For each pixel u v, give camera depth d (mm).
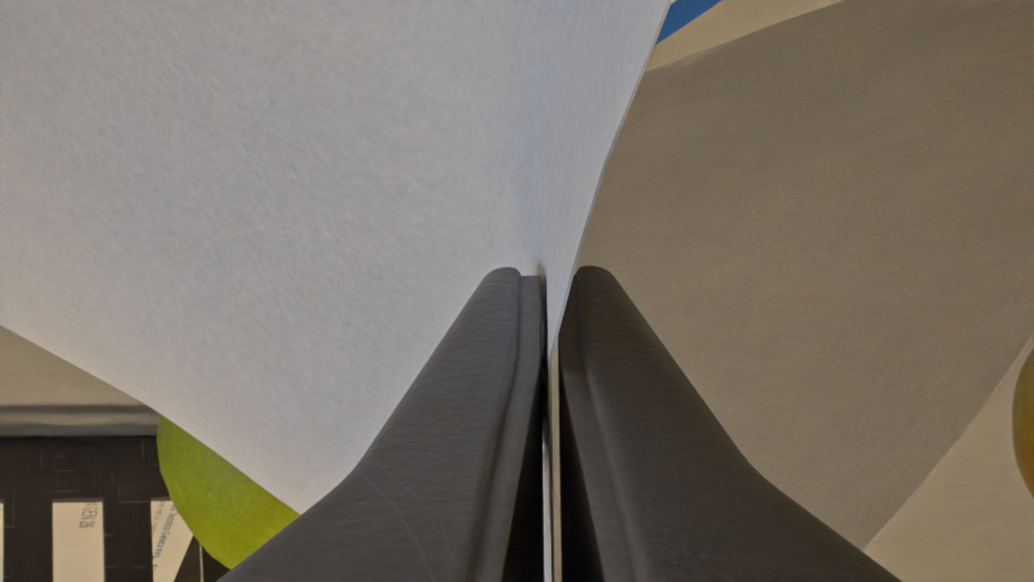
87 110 114
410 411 79
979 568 715
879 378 134
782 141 184
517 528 72
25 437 471
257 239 112
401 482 71
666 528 67
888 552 677
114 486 467
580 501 76
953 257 146
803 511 68
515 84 98
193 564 580
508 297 93
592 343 86
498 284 95
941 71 185
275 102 108
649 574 64
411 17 103
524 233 101
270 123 109
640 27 80
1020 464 451
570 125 88
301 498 119
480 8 99
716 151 189
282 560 65
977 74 179
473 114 102
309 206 110
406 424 77
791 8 317
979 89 175
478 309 91
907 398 130
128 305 119
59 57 113
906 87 185
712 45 326
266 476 121
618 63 82
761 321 149
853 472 123
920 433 124
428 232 107
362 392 112
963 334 135
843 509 119
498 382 82
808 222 163
